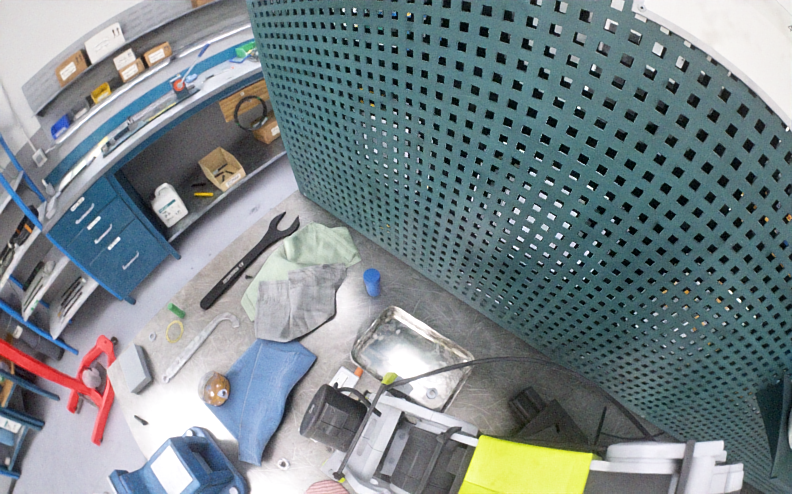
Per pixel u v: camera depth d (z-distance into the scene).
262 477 0.357
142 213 1.282
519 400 0.409
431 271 0.573
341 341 0.511
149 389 0.418
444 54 0.242
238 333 0.511
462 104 0.273
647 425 0.379
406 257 0.588
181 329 0.505
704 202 0.156
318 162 0.557
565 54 0.172
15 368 0.697
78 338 1.230
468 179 0.341
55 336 0.961
